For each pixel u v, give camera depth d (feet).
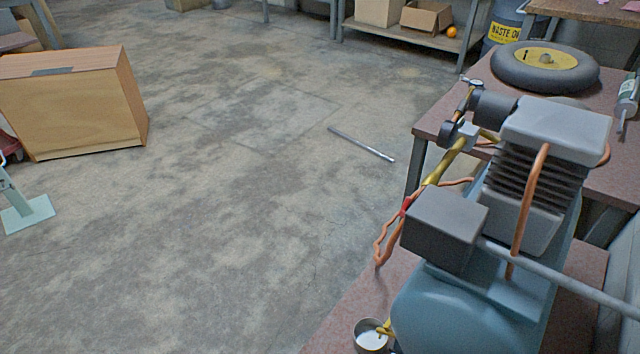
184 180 6.588
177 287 4.928
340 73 9.836
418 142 4.076
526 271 1.887
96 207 6.088
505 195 1.865
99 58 6.595
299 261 5.237
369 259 5.253
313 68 10.087
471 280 1.850
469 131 2.585
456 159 6.014
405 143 7.388
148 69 10.150
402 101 8.671
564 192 1.690
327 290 4.879
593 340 2.709
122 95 6.651
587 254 3.248
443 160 2.408
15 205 5.729
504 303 1.752
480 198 1.943
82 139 6.950
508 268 1.802
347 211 5.975
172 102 8.736
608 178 3.310
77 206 6.109
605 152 3.538
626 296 2.499
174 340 4.379
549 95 4.480
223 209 6.031
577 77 4.307
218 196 6.266
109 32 12.398
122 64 6.799
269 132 7.727
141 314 4.635
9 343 4.381
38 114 6.462
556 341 2.666
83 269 5.158
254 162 6.964
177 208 6.056
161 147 7.358
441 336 1.813
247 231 5.669
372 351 2.528
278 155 7.122
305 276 5.047
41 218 5.876
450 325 1.797
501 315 1.770
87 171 6.803
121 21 13.253
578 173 1.591
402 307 2.020
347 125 7.904
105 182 6.564
